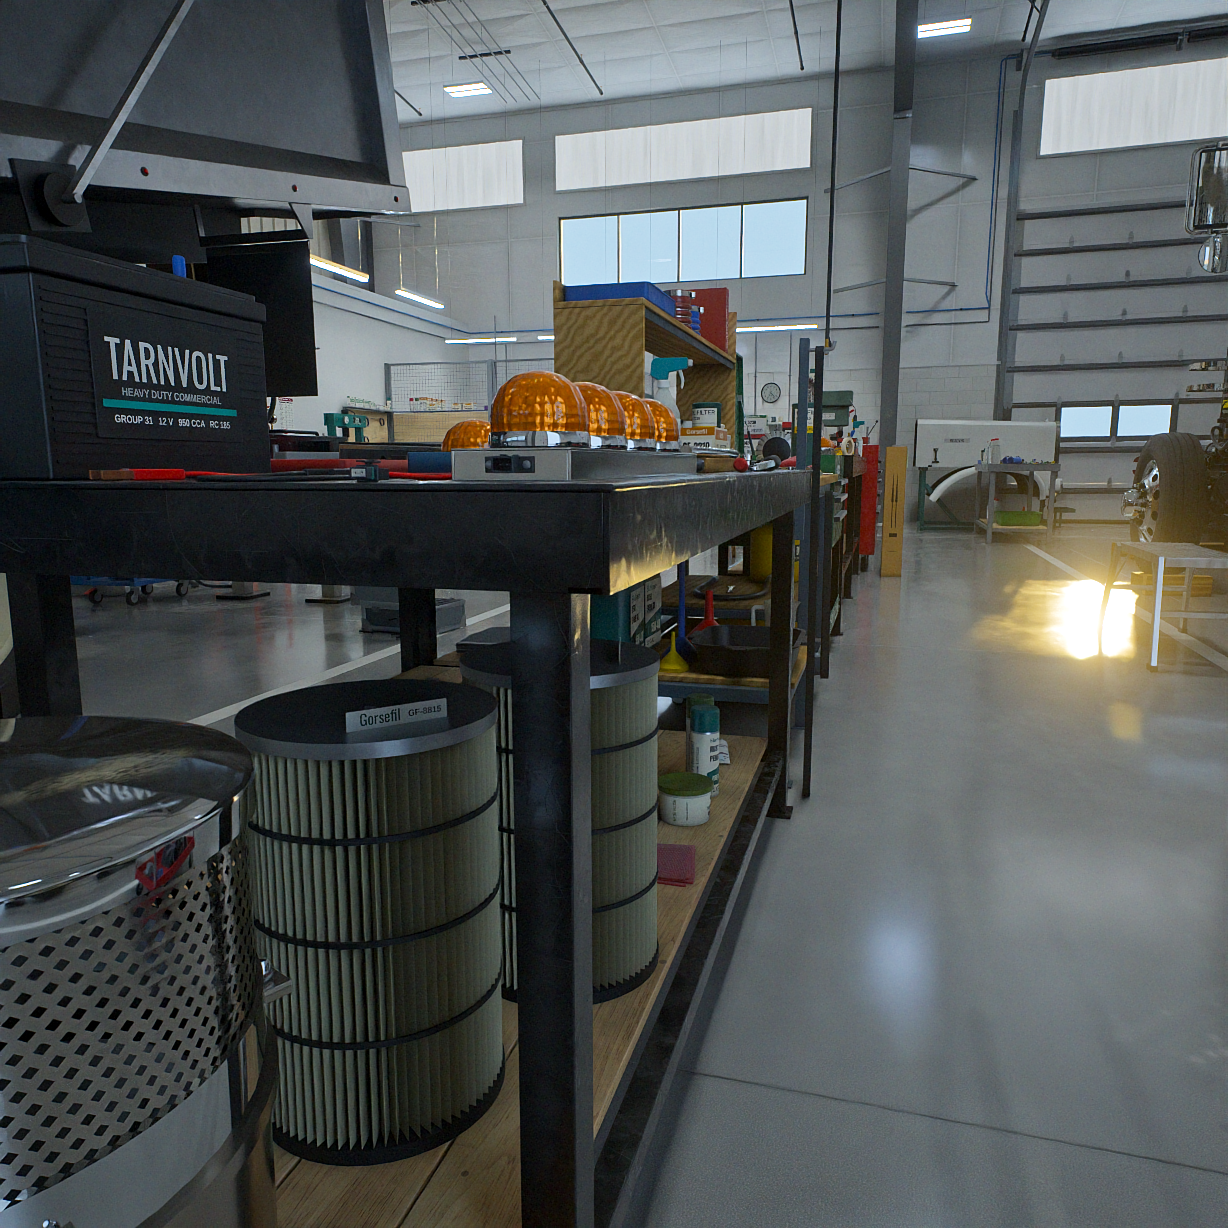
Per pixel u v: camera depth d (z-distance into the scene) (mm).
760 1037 1544
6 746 575
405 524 736
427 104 15814
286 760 951
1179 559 4253
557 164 15935
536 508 703
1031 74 13816
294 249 4773
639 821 1291
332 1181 973
